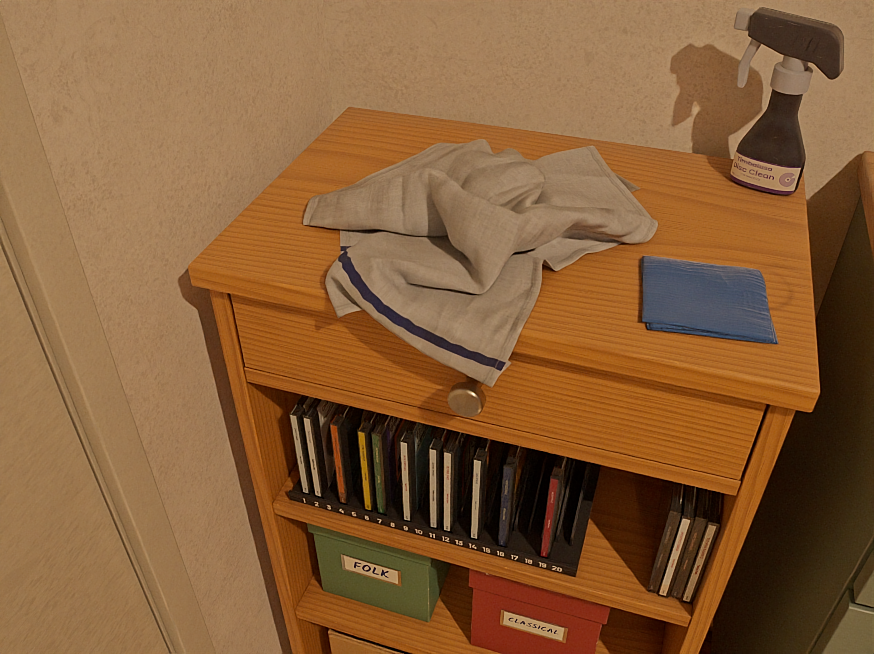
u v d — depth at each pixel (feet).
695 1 2.466
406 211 2.172
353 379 2.289
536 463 2.896
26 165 1.625
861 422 2.129
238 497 2.991
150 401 2.314
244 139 2.533
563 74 2.744
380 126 2.849
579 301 2.026
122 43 1.899
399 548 2.738
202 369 2.562
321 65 2.952
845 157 2.601
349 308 2.010
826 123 2.556
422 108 2.996
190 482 2.625
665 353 1.865
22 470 1.854
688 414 1.973
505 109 2.892
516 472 2.455
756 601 2.985
